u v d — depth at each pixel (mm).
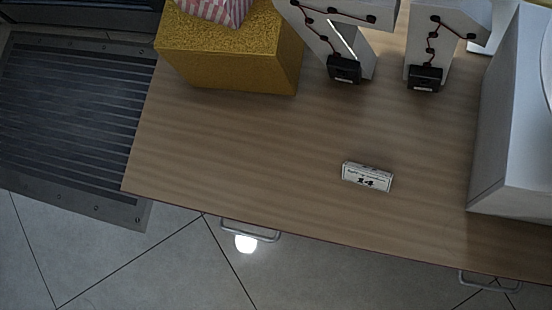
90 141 1572
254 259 1389
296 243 1375
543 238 825
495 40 913
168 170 997
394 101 936
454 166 887
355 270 1328
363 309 1300
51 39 1705
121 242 1479
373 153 923
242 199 953
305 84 979
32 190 1581
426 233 872
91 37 1670
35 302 1497
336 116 952
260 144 970
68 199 1544
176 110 1022
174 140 1009
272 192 945
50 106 1638
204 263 1414
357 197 911
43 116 1636
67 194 1548
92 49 1652
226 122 994
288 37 855
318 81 975
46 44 1705
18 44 1739
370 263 1324
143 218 1477
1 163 1635
